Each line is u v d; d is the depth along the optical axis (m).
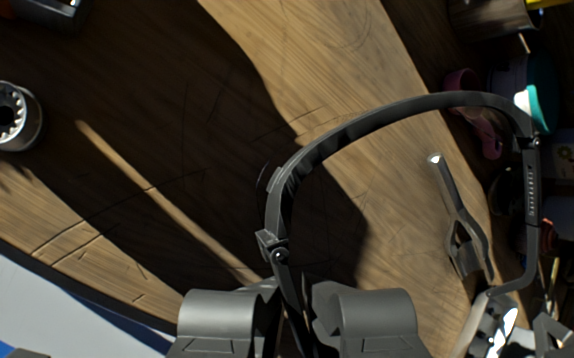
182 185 0.191
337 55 0.245
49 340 0.571
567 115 0.494
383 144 0.275
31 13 0.125
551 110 0.343
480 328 0.396
